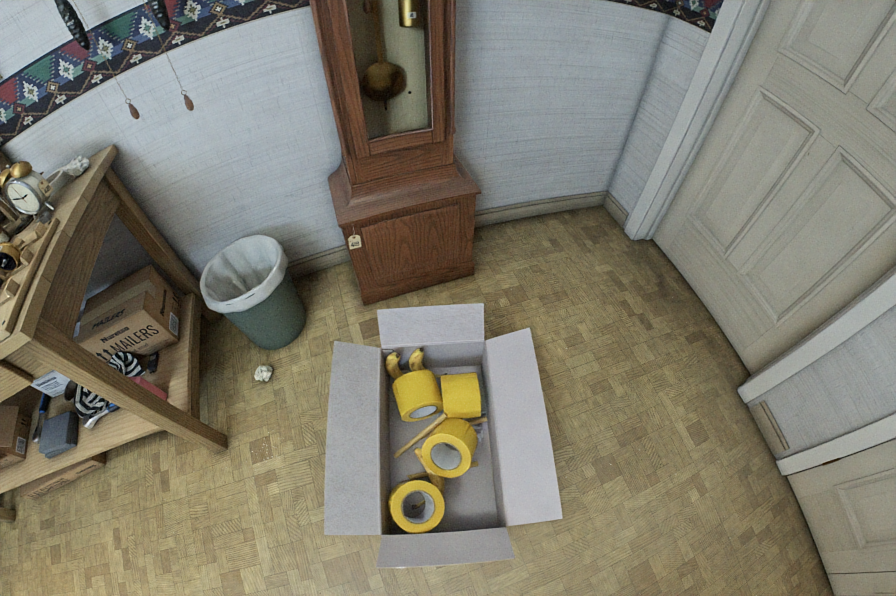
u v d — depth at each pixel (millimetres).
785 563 840
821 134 578
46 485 806
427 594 840
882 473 599
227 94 633
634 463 1005
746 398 1083
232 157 787
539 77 893
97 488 884
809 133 614
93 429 795
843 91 460
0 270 321
